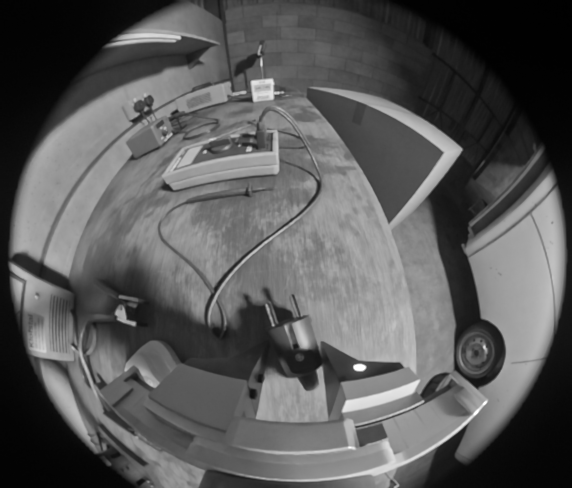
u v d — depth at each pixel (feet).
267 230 0.532
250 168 0.591
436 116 4.497
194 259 0.488
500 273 1.252
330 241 0.515
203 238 0.522
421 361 2.468
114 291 0.353
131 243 0.521
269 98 1.391
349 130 2.107
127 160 1.026
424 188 1.969
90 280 0.426
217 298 0.426
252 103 1.367
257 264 0.482
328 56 2.795
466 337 2.060
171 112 1.533
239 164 0.562
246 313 0.421
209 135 0.924
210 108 1.475
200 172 0.562
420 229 4.095
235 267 0.459
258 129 0.484
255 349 0.301
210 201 0.596
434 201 4.776
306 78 4.043
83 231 0.596
